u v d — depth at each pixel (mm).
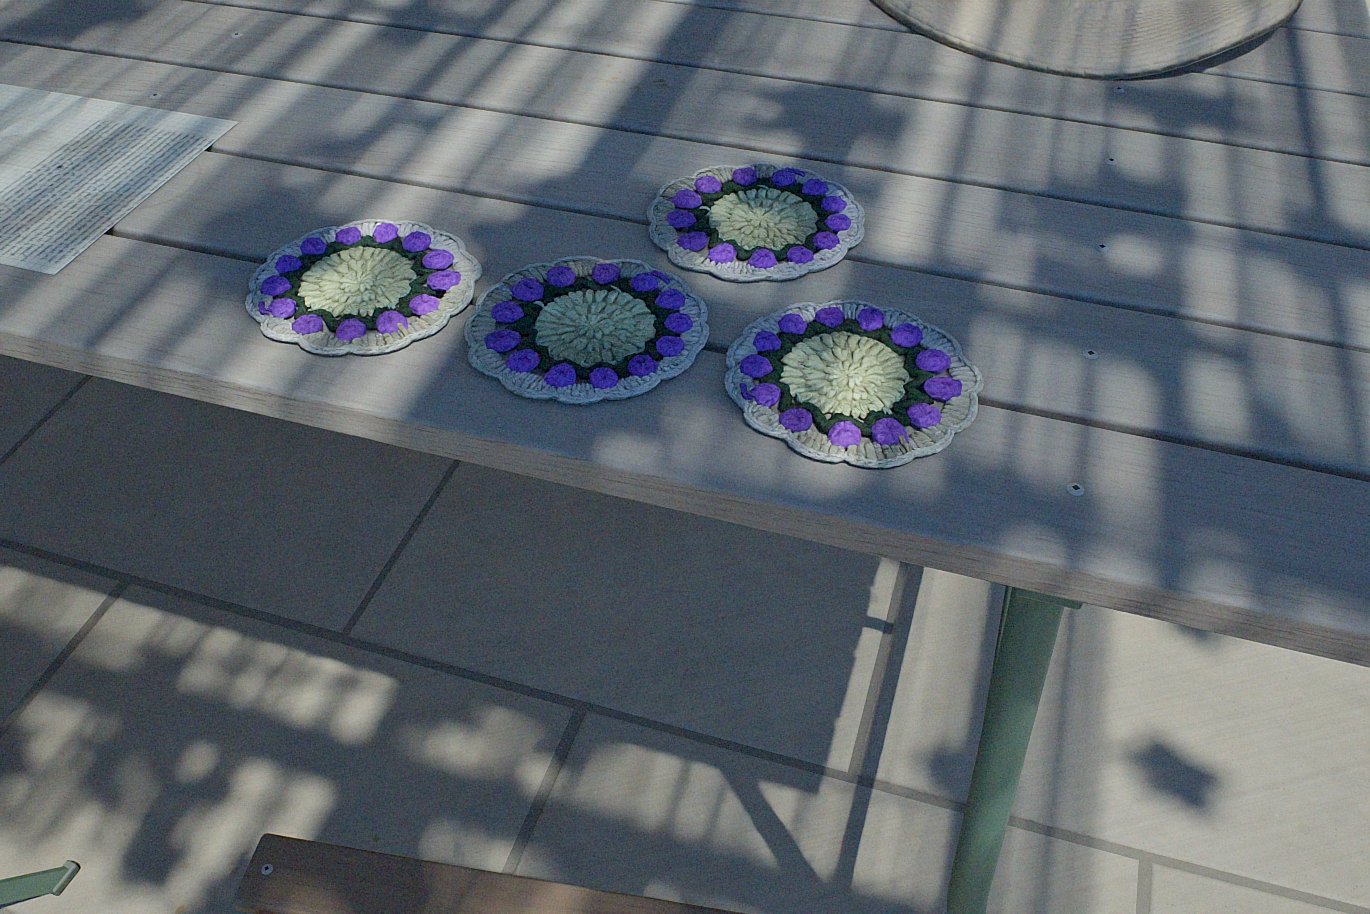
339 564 1465
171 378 589
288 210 683
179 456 1605
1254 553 488
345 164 720
